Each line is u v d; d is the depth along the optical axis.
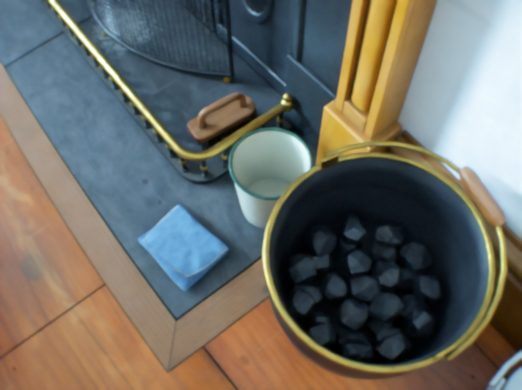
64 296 0.702
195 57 0.846
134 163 0.806
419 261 0.606
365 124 0.611
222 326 0.685
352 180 0.599
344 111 0.632
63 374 0.648
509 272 0.587
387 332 0.588
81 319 0.686
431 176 0.554
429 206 0.597
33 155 0.815
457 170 0.522
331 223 0.665
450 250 0.596
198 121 0.780
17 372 0.647
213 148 0.735
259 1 0.739
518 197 0.530
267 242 0.510
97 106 0.862
